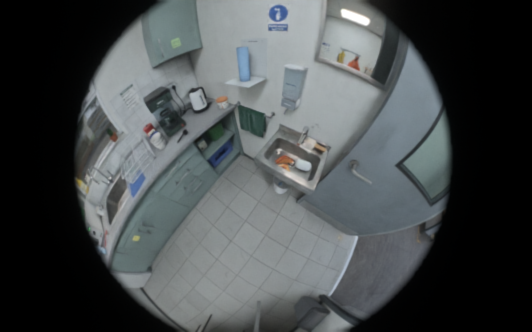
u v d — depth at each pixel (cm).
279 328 38.2
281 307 62.6
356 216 73.4
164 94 58.0
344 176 58.2
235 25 42.2
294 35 37.0
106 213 32.7
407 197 30.2
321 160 75.5
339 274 80.1
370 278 61.1
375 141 33.9
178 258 90.7
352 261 86.6
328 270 86.4
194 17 36.5
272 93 73.2
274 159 90.7
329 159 86.3
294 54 45.7
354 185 56.6
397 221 41.3
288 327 38.2
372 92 36.0
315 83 52.3
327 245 105.0
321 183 77.4
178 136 80.0
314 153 79.1
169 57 48.0
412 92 11.9
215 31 49.2
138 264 46.8
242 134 137.1
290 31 35.9
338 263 89.3
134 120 63.6
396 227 43.7
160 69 61.9
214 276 85.0
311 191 65.2
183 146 75.4
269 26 37.3
